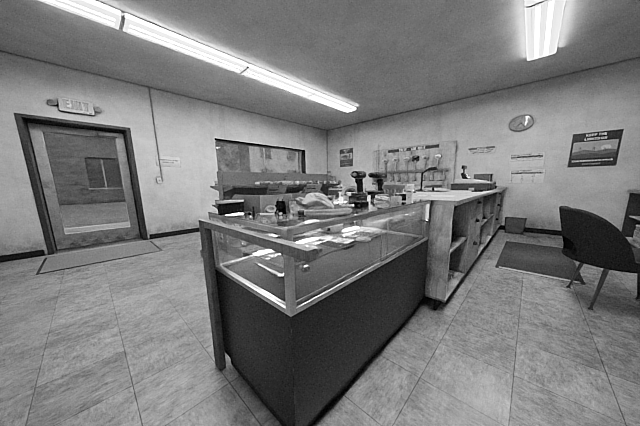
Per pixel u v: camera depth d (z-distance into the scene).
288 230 0.601
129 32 2.152
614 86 2.990
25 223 2.761
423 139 4.725
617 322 1.375
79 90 2.966
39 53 2.567
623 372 1.019
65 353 1.187
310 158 6.141
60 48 2.480
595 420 0.818
